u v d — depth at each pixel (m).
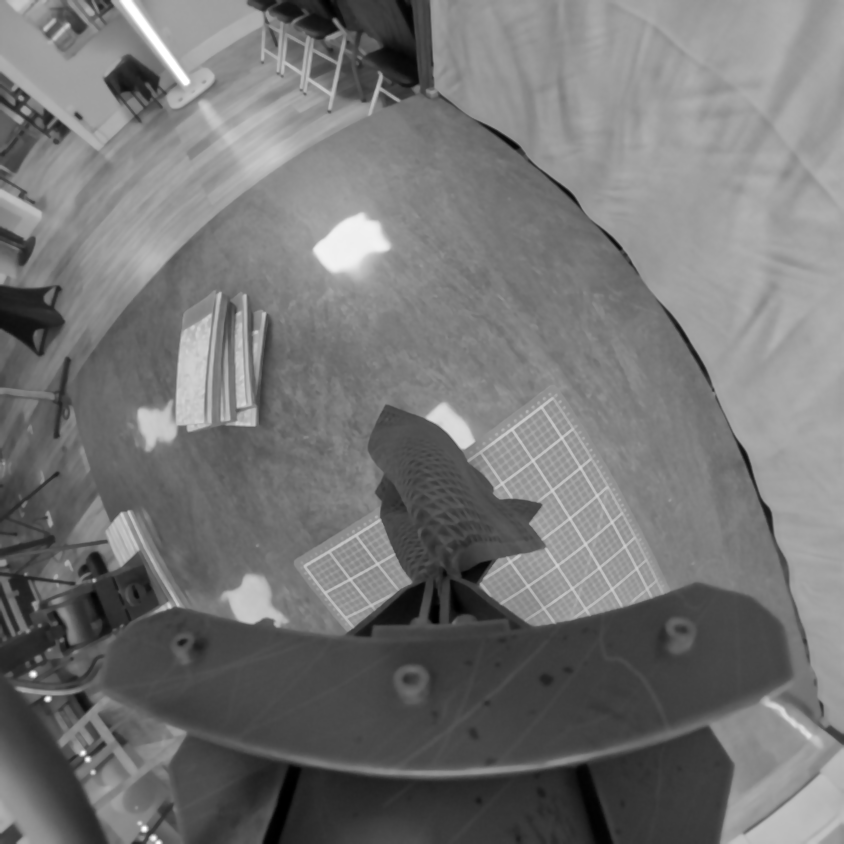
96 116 1.307
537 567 0.382
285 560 0.411
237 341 0.380
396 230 0.428
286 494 0.416
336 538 0.404
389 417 0.394
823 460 0.227
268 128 1.318
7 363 1.453
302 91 1.329
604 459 0.387
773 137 0.126
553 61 0.239
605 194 0.345
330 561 0.403
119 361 0.462
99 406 0.461
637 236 0.358
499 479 0.394
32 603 1.207
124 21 0.913
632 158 0.264
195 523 0.426
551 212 0.413
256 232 0.450
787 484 0.293
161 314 0.457
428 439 0.262
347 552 0.402
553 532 0.384
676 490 0.373
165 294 0.460
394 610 0.087
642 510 0.377
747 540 0.352
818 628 0.281
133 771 0.720
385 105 1.157
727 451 0.367
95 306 1.345
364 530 0.402
